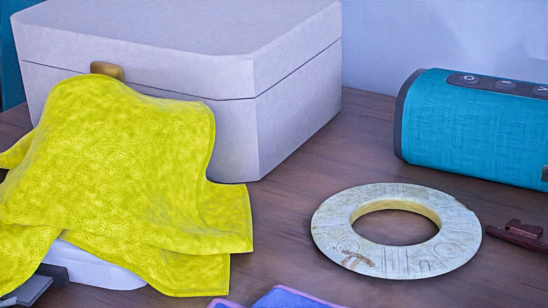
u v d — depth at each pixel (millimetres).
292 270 488
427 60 707
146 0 667
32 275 484
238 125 563
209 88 552
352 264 477
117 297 473
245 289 474
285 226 532
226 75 544
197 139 520
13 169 573
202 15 623
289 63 586
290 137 612
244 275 486
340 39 656
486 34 666
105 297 473
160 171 501
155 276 468
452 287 466
